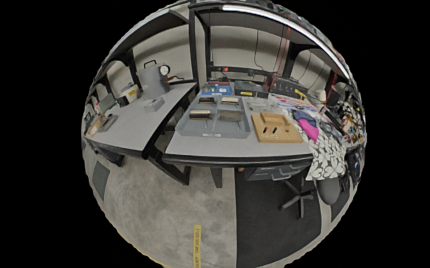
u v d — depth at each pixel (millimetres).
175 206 656
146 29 166
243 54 613
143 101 468
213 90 443
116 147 200
